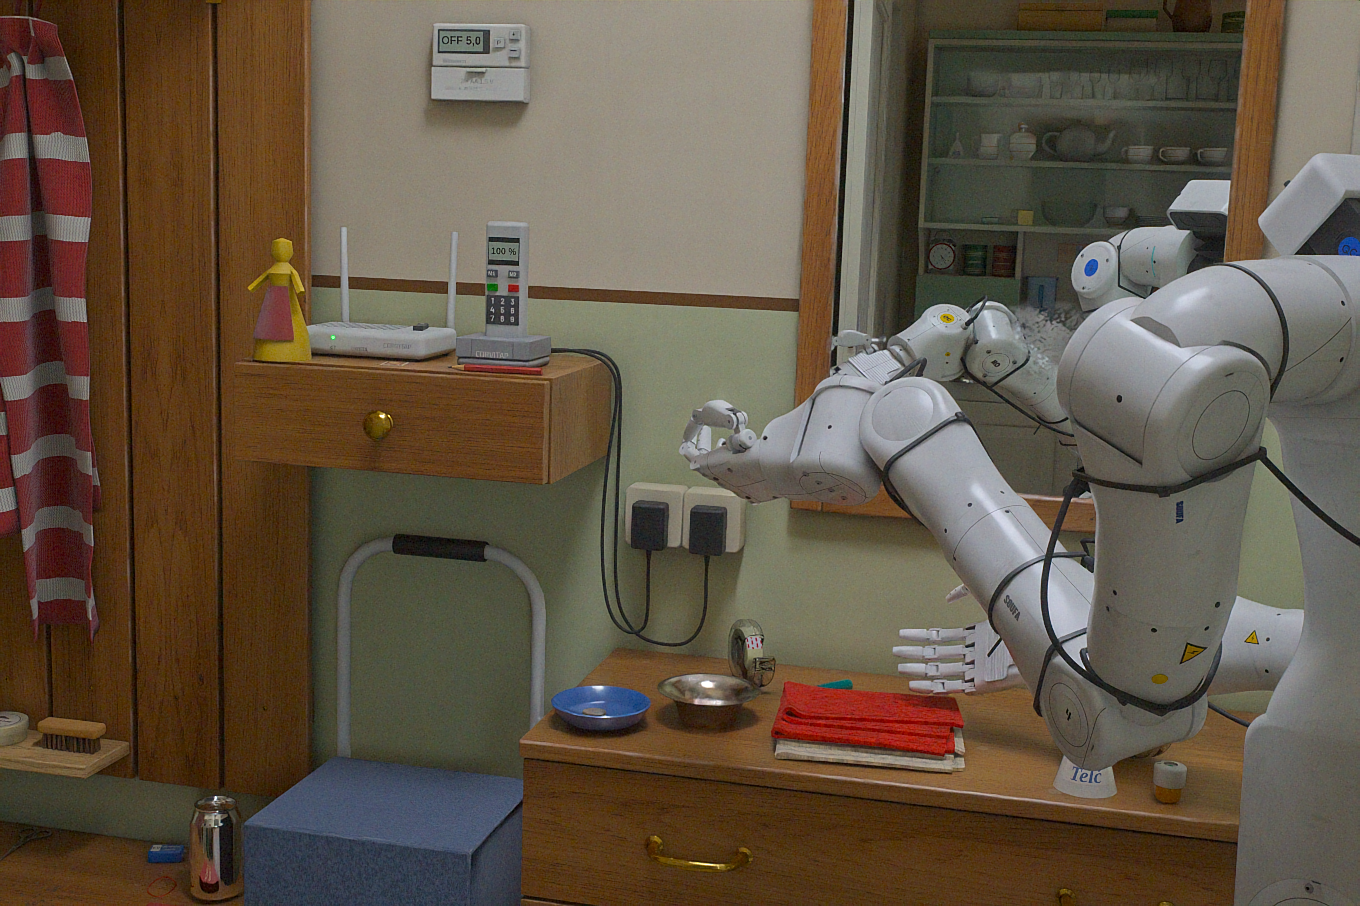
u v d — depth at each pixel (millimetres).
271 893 1873
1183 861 1591
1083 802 1605
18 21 2025
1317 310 1043
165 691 2222
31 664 2266
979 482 1314
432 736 2172
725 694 1847
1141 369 1018
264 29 2046
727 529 1997
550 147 2014
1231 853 1579
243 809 2257
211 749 2218
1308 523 1168
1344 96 1793
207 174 2094
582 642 2101
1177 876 1595
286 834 1857
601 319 2032
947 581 1977
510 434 1807
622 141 1992
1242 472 1045
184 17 2069
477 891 1857
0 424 2081
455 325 2078
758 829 1690
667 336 2015
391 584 2153
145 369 2156
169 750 2234
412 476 2123
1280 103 1810
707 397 2014
